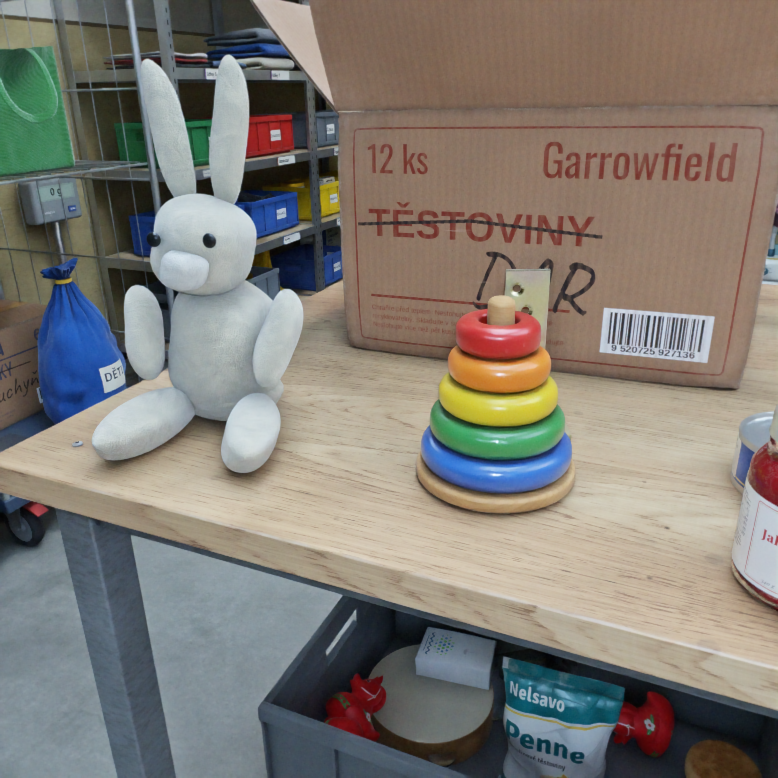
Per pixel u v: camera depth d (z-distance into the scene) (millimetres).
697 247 622
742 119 576
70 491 530
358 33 627
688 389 665
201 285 525
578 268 666
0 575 1823
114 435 527
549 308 689
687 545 440
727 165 591
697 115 586
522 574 417
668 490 500
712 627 373
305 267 3867
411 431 596
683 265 632
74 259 2091
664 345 663
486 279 702
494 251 689
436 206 695
